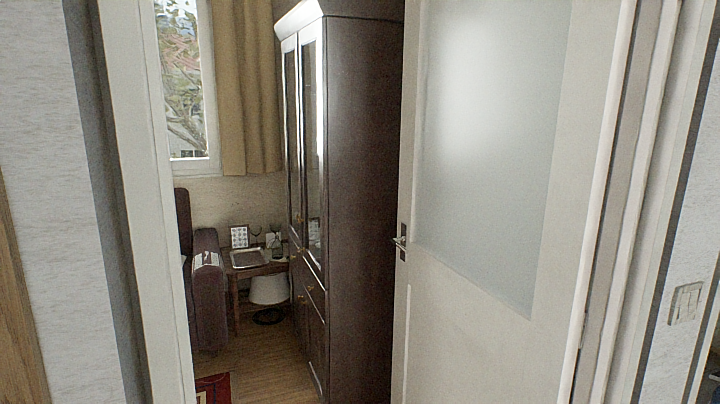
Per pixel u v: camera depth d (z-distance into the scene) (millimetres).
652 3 715
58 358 429
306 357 2220
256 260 2671
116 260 479
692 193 751
